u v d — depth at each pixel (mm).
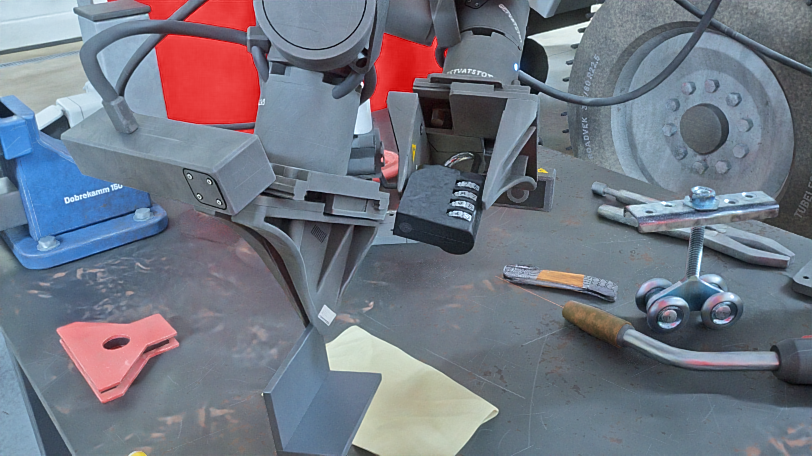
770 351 655
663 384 662
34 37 5628
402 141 530
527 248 886
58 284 857
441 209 499
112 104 383
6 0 5445
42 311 809
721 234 869
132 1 1187
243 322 775
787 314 747
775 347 652
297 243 449
